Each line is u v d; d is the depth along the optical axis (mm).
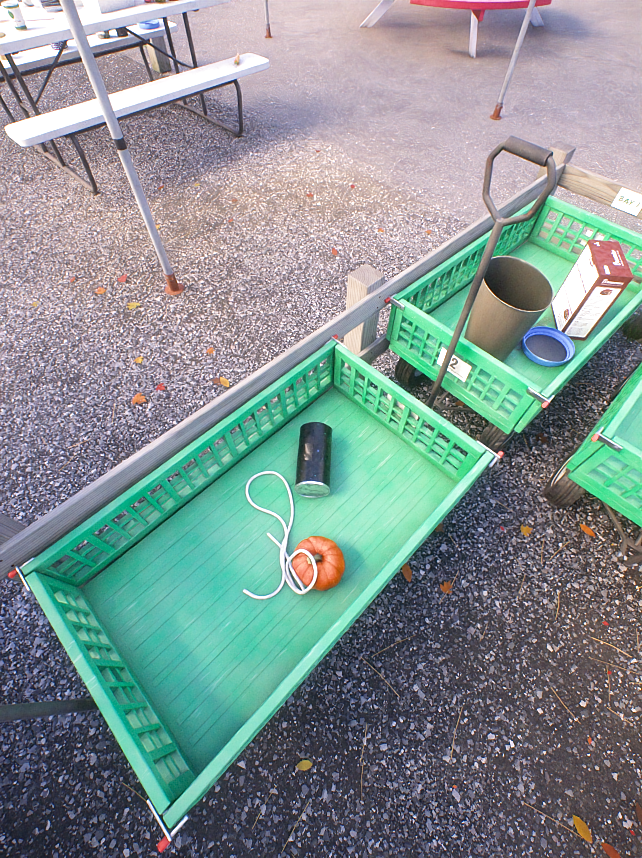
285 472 1213
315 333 1192
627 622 1307
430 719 1162
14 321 2057
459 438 1051
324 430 1185
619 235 1581
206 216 2588
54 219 2566
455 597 1340
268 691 914
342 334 1292
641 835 1037
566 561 1412
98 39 3141
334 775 1095
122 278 2236
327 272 2282
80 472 1591
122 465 953
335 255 2359
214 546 1090
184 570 1058
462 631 1292
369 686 1212
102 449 1654
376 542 1097
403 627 1299
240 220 2552
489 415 1332
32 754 1124
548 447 1656
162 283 2215
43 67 3018
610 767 1110
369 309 1317
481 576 1381
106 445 1666
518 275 1329
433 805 1068
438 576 1384
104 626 981
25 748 1130
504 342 1308
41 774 1101
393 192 2753
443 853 1019
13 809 1063
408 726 1159
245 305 2125
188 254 2360
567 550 1427
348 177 2863
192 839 1032
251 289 2202
